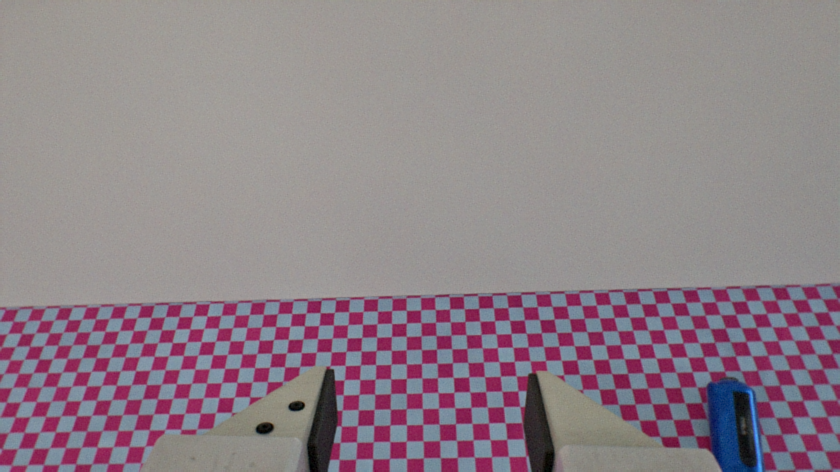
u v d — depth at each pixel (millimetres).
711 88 454
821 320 649
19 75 443
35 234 600
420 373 636
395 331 668
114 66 437
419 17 405
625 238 607
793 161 517
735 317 657
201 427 613
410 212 573
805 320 650
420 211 571
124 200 558
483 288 683
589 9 401
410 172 528
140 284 675
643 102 465
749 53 429
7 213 573
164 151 507
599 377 623
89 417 626
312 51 427
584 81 448
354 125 483
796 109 471
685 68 439
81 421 624
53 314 706
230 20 407
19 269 650
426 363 643
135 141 497
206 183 539
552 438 125
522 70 440
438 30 413
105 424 620
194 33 415
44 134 491
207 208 567
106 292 688
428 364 642
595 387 617
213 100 462
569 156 512
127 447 604
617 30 413
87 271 653
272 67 438
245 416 127
